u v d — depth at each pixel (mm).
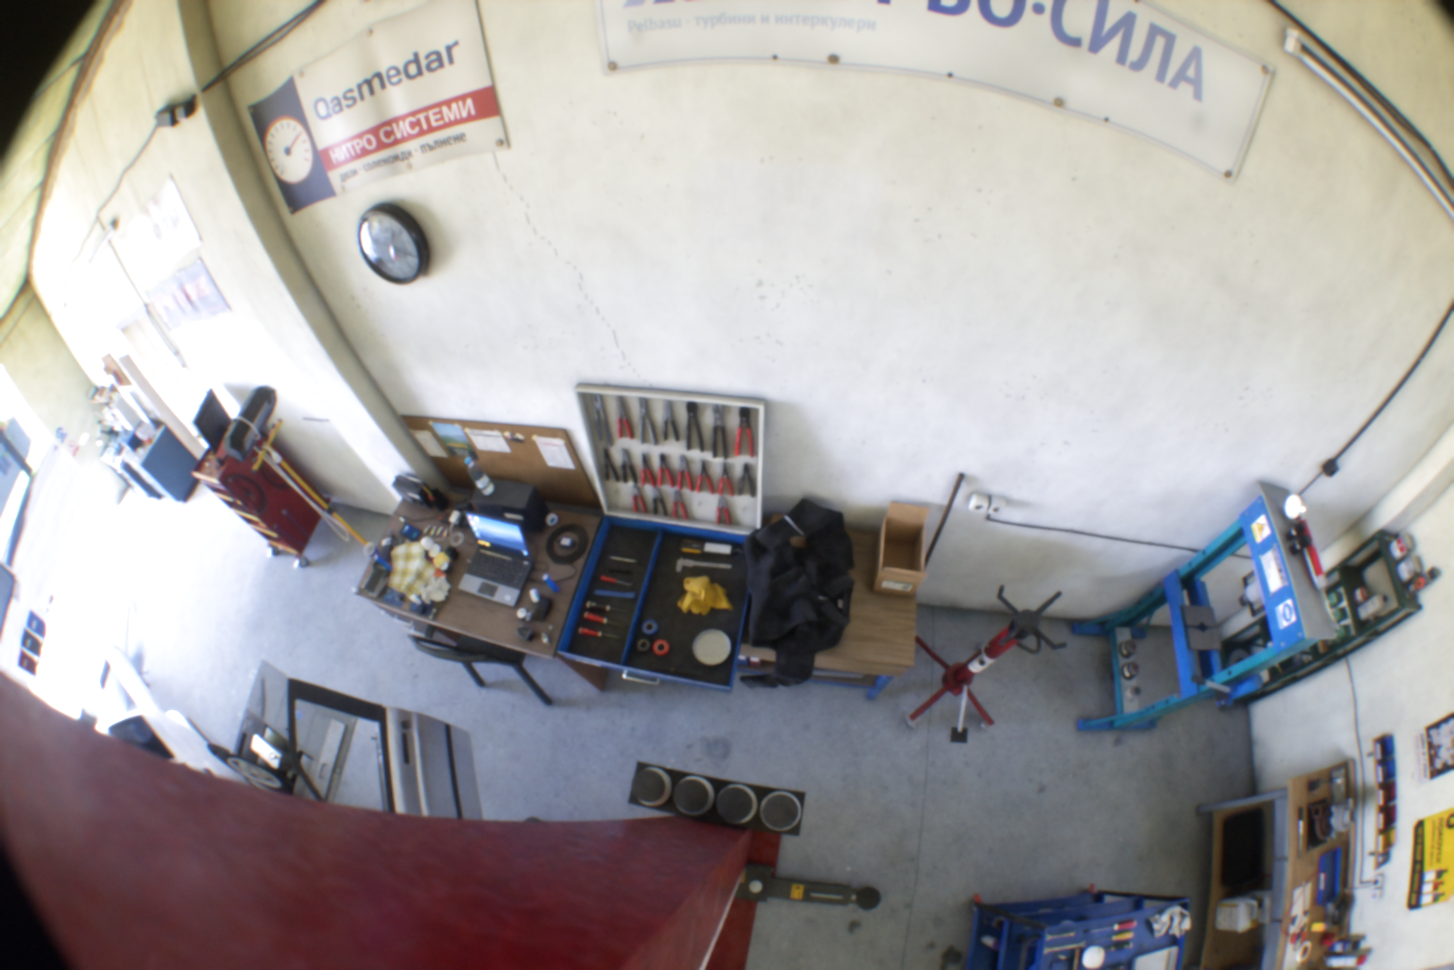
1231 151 654
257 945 51
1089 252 1039
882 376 1553
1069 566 2303
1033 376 1422
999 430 1646
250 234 1045
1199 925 1569
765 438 1901
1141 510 1834
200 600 2705
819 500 2183
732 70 848
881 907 1966
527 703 2552
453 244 1297
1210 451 1462
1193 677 1395
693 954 430
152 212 883
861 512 2207
